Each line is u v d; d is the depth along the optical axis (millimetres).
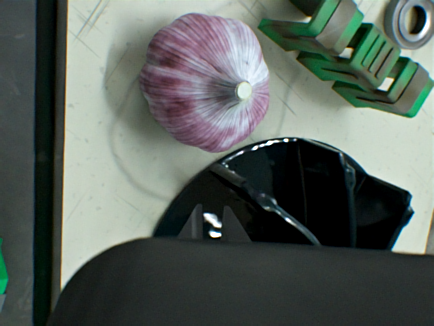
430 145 344
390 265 52
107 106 257
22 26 231
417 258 54
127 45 254
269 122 294
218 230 292
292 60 290
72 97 250
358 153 323
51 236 248
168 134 272
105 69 253
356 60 255
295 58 291
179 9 260
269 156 294
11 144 240
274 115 294
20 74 235
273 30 273
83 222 266
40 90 239
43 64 237
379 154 329
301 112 300
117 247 52
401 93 270
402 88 270
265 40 281
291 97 296
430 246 1679
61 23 225
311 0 265
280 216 261
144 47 257
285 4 281
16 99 236
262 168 294
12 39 230
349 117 314
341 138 315
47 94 240
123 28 251
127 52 255
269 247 53
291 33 261
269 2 277
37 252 256
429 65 328
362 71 258
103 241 272
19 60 233
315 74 297
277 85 290
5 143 239
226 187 288
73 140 254
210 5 265
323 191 293
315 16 242
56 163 238
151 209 278
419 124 336
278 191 302
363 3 300
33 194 249
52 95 237
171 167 277
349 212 277
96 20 246
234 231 174
